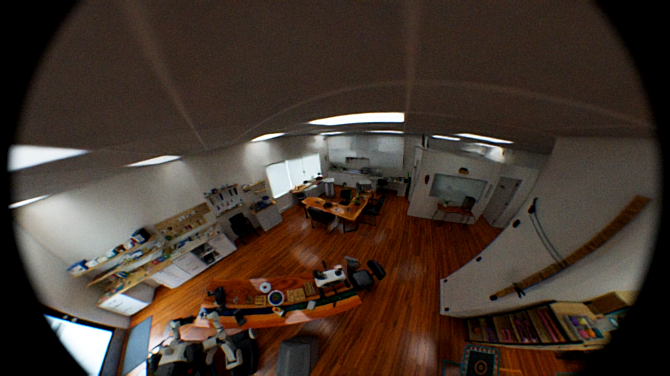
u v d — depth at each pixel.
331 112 0.926
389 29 0.077
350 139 5.211
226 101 0.277
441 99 0.349
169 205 0.910
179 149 0.618
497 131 0.469
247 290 0.789
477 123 0.500
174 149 0.530
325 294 0.944
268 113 0.649
